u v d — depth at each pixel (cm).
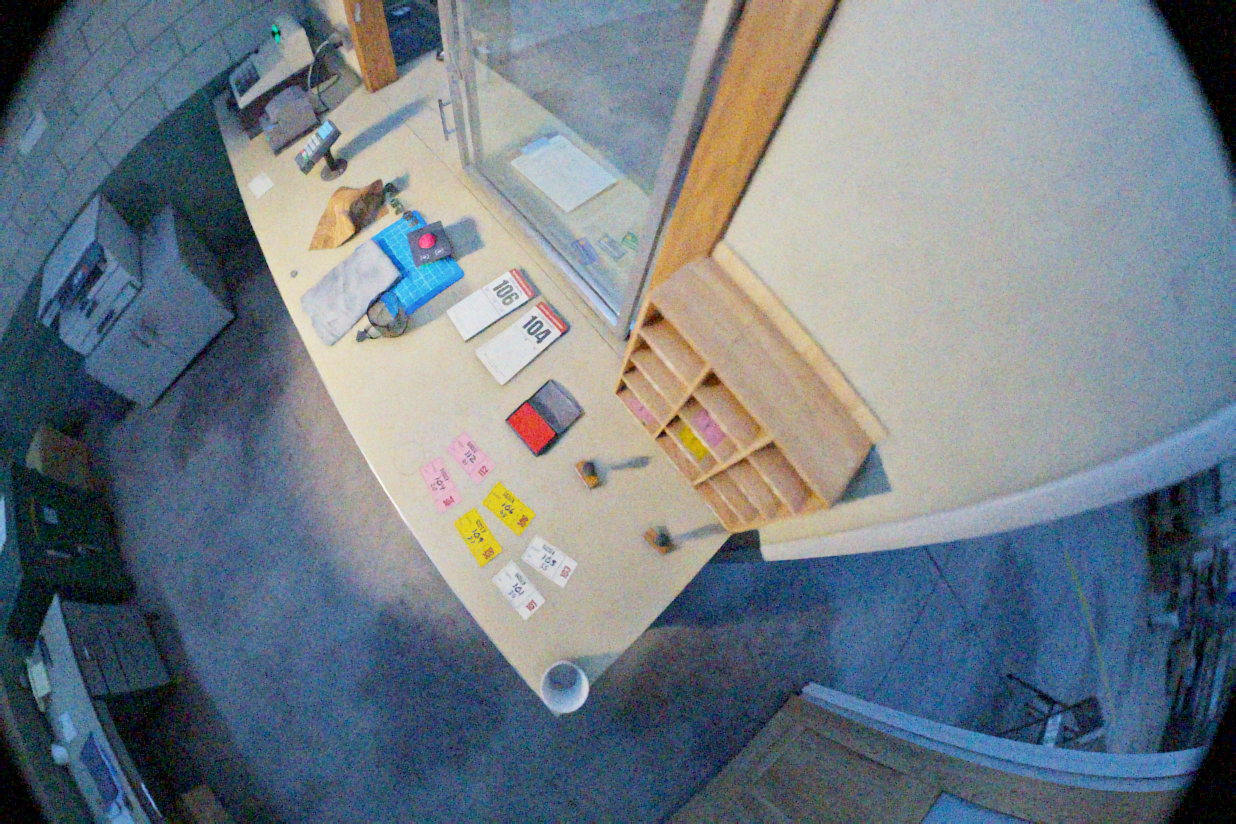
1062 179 17.7
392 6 153.6
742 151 41.8
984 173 23.6
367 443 89.5
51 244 73.2
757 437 59.1
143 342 128.7
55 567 73.8
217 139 137.2
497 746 149.5
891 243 35.7
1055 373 26.4
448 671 156.0
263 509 160.6
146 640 112.0
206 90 112.6
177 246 128.7
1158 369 15.4
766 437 52.6
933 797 71.7
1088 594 214.3
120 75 63.1
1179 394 13.6
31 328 78.2
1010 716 176.2
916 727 101.2
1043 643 194.8
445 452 91.7
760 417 51.7
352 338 94.9
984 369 33.7
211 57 102.2
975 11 15.4
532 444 93.7
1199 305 9.1
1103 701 185.3
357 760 136.7
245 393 173.7
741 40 32.4
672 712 163.2
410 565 166.1
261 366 179.0
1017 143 19.6
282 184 107.3
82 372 123.9
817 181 38.3
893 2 20.2
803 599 184.9
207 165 142.2
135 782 58.0
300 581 155.2
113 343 113.8
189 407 165.5
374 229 106.0
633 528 92.9
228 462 162.8
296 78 113.4
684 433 76.1
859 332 45.8
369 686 148.1
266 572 153.0
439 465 90.6
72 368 119.7
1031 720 176.1
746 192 46.7
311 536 161.8
